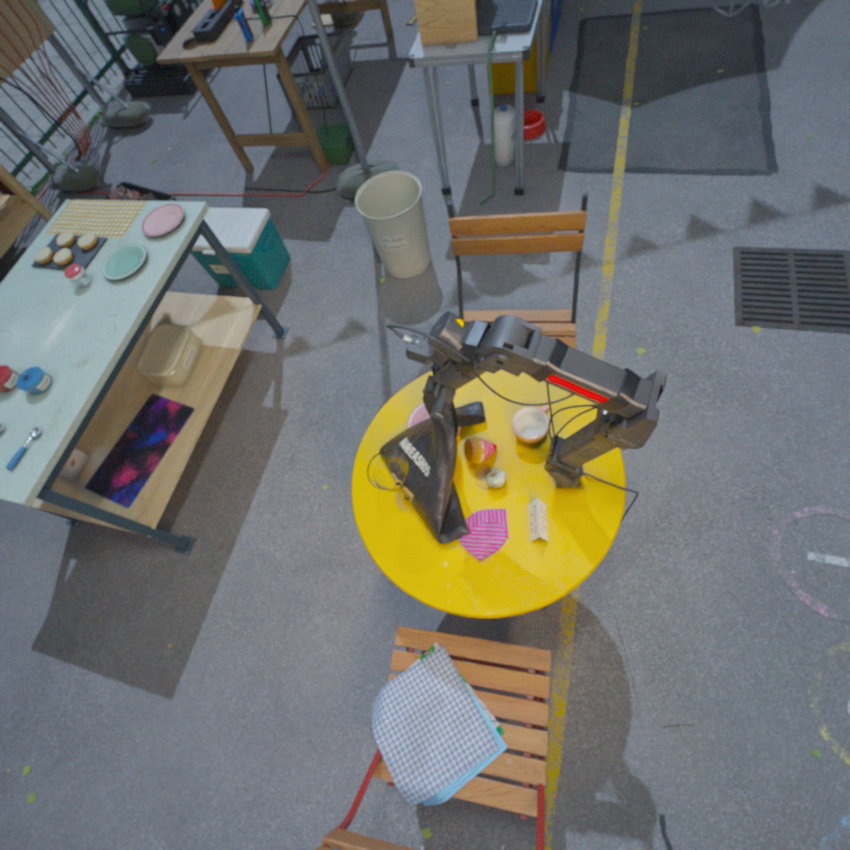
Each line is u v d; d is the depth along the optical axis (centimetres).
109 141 371.5
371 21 381.5
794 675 145.0
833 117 244.8
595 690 152.6
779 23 286.8
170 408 206.8
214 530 203.3
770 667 147.0
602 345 209.2
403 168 290.3
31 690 186.3
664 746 143.1
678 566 164.4
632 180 250.8
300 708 166.0
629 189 248.3
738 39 287.1
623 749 144.5
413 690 120.8
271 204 298.2
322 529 194.5
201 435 227.2
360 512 118.0
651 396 71.0
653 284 218.9
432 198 273.2
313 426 217.9
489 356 72.2
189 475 218.2
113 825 160.2
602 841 136.0
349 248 267.1
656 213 237.7
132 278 169.4
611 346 208.3
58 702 182.3
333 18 378.6
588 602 164.5
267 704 168.5
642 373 199.8
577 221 139.2
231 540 199.7
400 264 239.2
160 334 213.3
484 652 122.2
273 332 248.8
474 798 109.0
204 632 184.2
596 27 320.2
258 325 253.1
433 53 207.8
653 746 143.5
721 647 151.6
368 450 125.4
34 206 303.0
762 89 263.7
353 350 233.7
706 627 154.8
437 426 100.1
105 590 199.9
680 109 268.7
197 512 208.7
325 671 169.9
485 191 267.8
